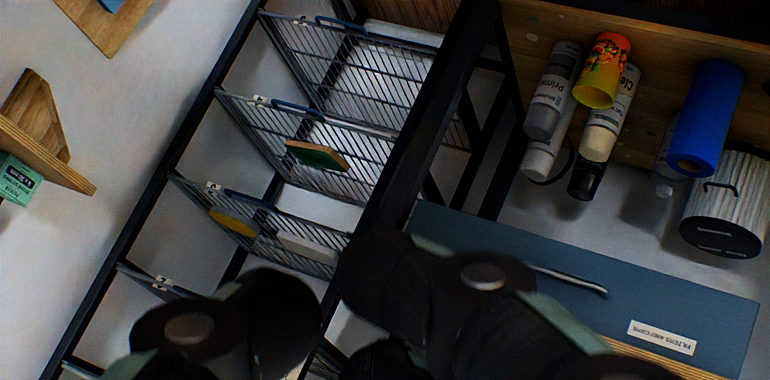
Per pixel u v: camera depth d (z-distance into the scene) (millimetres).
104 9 1660
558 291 1415
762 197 1769
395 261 179
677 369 1288
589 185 1846
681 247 2026
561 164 2196
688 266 2002
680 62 1634
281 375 191
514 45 1826
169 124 1946
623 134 1974
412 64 2449
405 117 2378
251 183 2317
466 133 2138
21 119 1500
